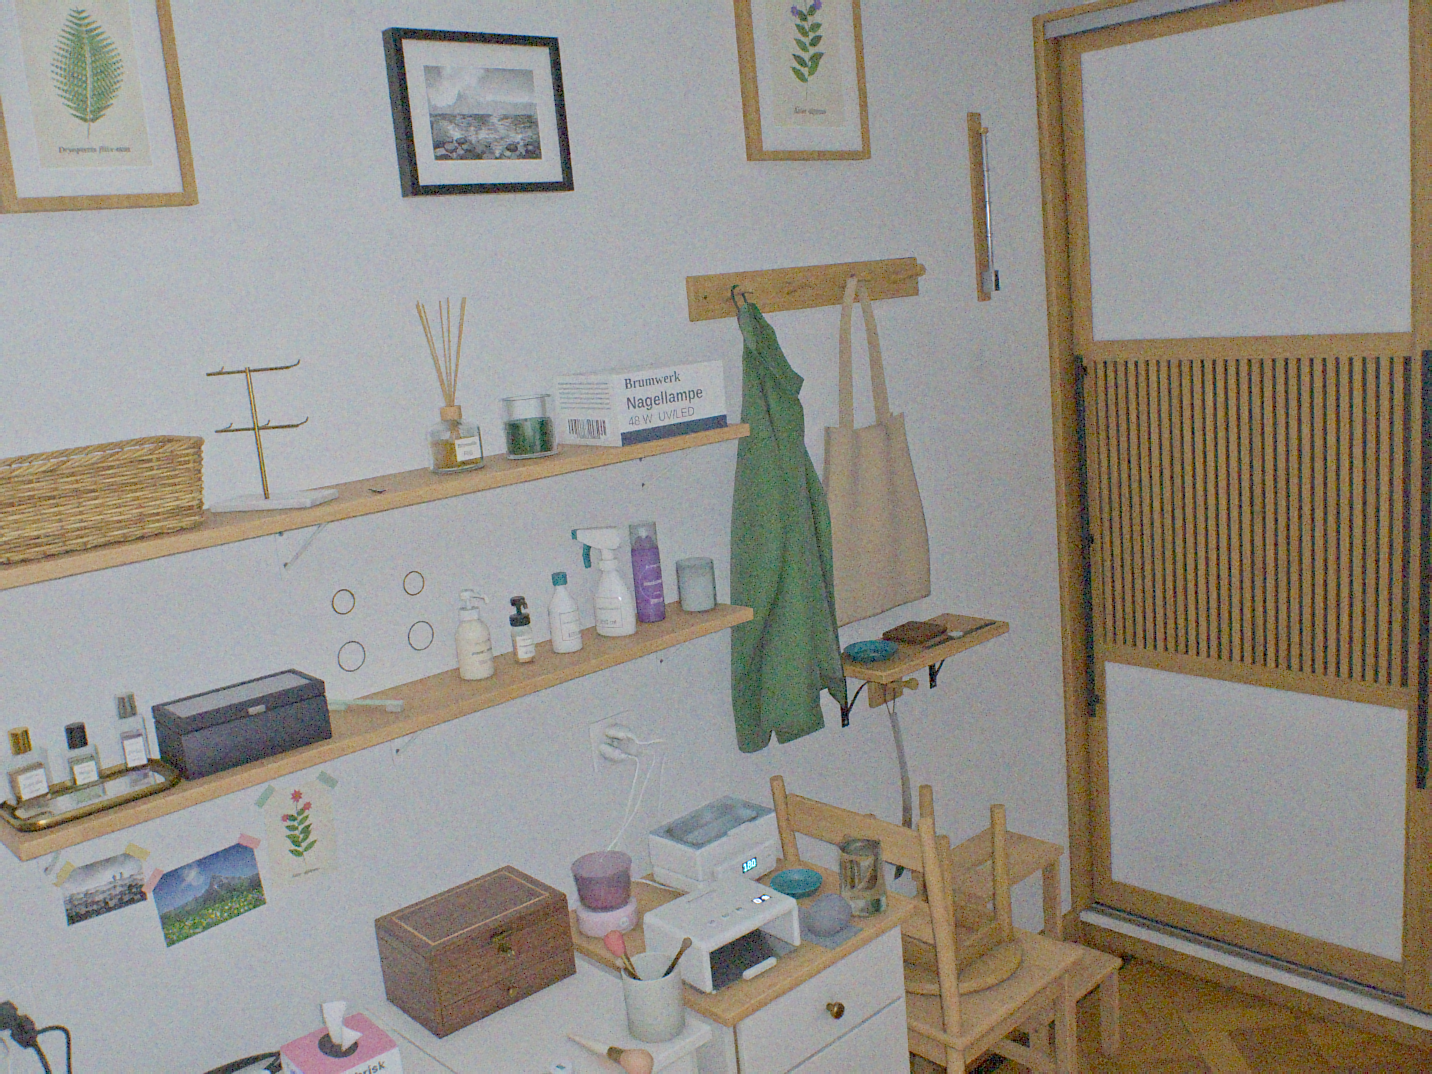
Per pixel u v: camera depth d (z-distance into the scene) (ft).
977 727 9.986
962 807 9.935
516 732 7.074
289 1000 6.277
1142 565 10.267
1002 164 9.661
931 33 8.995
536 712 7.155
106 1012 5.679
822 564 7.866
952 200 9.288
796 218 8.231
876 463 8.579
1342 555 9.066
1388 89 8.266
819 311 8.439
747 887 6.729
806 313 8.358
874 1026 6.851
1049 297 10.138
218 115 5.720
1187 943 10.407
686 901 6.635
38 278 5.272
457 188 6.458
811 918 6.689
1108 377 10.132
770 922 6.720
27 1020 5.366
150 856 5.767
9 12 5.051
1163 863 10.631
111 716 5.608
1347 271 8.683
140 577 5.650
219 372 5.567
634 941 6.854
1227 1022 9.781
